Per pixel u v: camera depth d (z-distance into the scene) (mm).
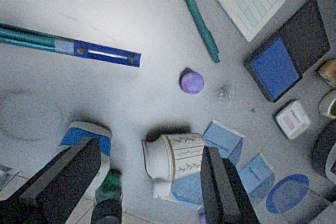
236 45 274
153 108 272
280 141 393
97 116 250
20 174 1148
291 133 386
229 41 268
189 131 309
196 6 225
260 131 363
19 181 1163
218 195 58
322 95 375
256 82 308
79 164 75
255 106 333
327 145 409
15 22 189
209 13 244
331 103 363
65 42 191
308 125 377
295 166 444
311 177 483
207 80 282
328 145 407
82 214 1408
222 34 261
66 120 239
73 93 229
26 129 229
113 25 214
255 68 284
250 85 311
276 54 286
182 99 281
